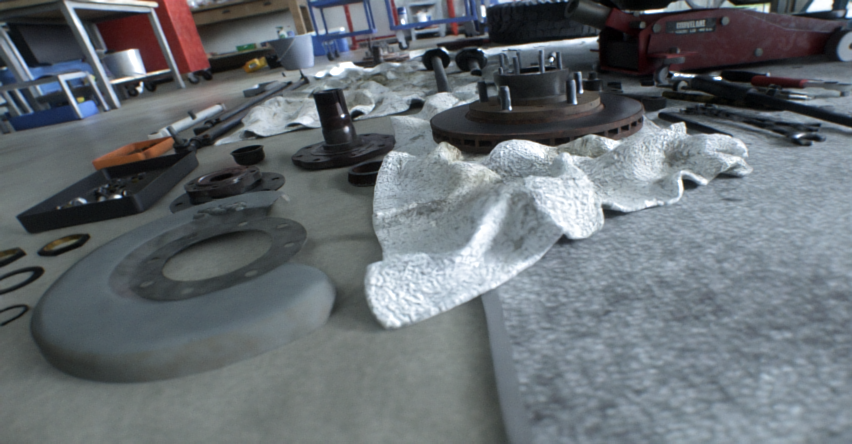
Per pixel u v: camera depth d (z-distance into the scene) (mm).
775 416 196
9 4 2343
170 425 244
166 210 612
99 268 401
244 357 294
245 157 747
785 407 199
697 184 452
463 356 274
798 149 510
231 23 5489
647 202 413
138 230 482
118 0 2825
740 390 213
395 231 433
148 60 3584
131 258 424
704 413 205
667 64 958
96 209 598
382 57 2246
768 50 1020
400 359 279
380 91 1253
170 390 272
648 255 343
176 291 360
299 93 1535
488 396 242
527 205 359
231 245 470
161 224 489
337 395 255
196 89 3106
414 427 228
